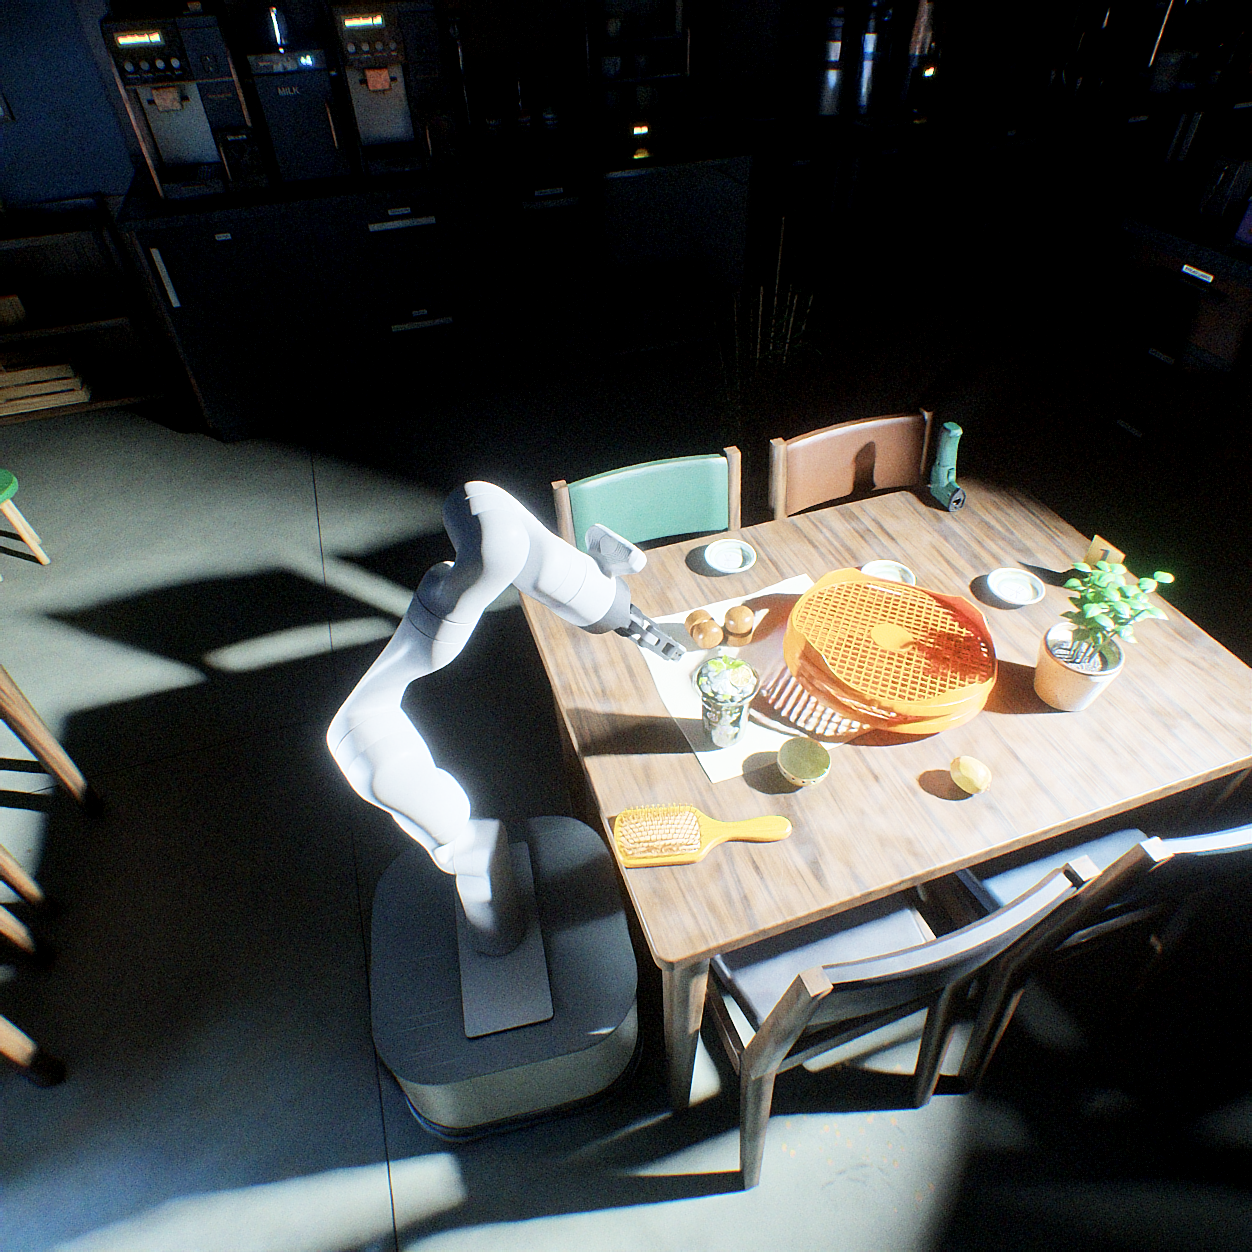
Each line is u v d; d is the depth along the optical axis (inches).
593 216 127.82
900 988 36.37
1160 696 51.05
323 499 121.96
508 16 129.86
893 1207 56.51
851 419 134.93
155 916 73.80
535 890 61.87
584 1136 60.16
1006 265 158.85
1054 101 143.77
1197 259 93.17
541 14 131.10
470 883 53.07
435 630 32.57
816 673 48.91
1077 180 151.82
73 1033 66.51
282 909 73.97
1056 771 47.14
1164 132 151.27
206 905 74.45
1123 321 104.12
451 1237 55.95
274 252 116.74
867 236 145.26
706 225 151.67
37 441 136.86
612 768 48.14
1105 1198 56.56
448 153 118.50
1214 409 95.49
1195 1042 63.73
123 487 125.83
